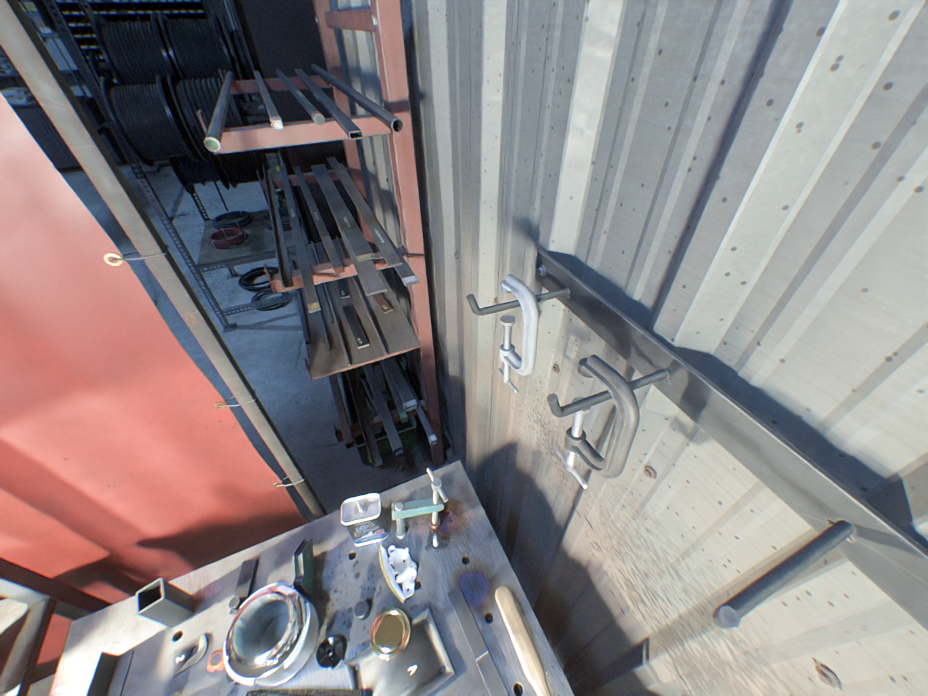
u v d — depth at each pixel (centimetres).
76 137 39.5
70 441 60.8
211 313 283.7
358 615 63.8
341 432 142.0
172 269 50.9
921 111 21.0
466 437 149.4
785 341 30.9
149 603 61.8
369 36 114.2
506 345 55.2
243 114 209.0
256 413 72.0
